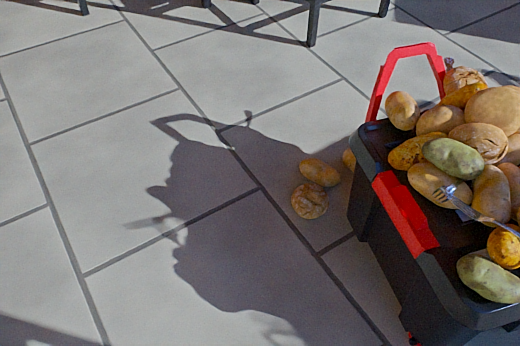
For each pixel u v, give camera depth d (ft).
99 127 4.308
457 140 2.494
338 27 5.533
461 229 2.460
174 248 3.437
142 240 3.481
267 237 3.513
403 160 2.633
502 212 2.285
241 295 3.191
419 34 5.452
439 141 2.433
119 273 3.293
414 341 2.875
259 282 3.259
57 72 4.867
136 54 5.105
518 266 2.181
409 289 2.902
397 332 3.028
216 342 2.970
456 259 2.336
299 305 3.146
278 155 4.094
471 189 2.648
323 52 5.177
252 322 3.062
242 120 4.398
